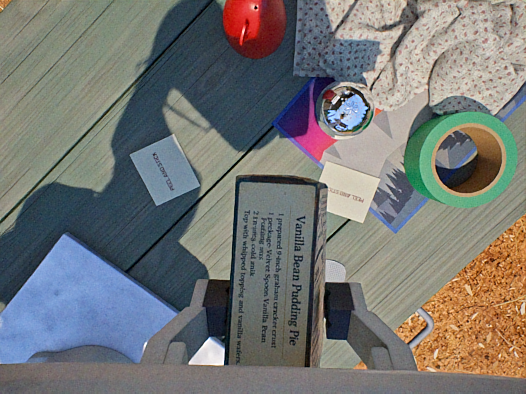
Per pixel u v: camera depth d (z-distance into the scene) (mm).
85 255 479
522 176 487
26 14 451
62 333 492
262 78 465
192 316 144
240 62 462
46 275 481
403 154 480
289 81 466
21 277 493
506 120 477
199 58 460
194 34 456
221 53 460
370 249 497
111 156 474
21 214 482
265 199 145
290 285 144
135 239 489
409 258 499
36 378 115
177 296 501
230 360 149
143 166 475
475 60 396
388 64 454
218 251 493
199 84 464
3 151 471
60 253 478
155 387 111
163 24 454
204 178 480
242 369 117
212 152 476
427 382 113
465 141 479
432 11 385
